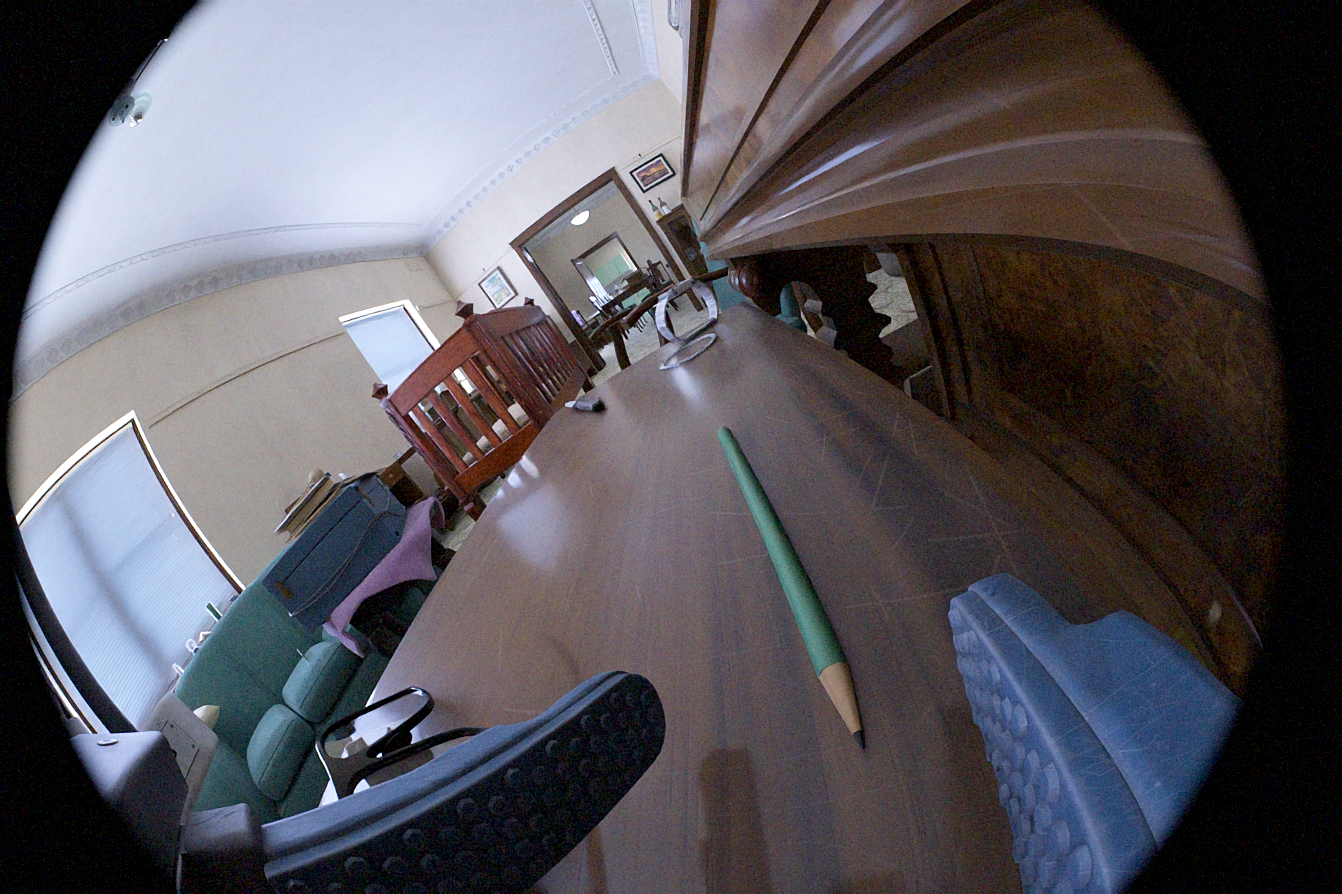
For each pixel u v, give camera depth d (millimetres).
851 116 61
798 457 148
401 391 1157
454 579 258
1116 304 153
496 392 2038
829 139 79
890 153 60
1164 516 136
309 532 669
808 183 113
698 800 63
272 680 874
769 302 520
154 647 629
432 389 1166
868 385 158
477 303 4708
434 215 3698
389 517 877
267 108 736
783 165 116
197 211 844
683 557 140
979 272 362
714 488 166
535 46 1815
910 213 57
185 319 1221
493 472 1313
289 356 2152
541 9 1385
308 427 2187
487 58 1685
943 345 559
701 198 355
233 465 1516
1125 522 212
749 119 116
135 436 838
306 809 483
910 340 913
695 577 127
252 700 749
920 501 94
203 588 1114
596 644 125
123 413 714
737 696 82
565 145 3629
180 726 110
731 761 68
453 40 1295
